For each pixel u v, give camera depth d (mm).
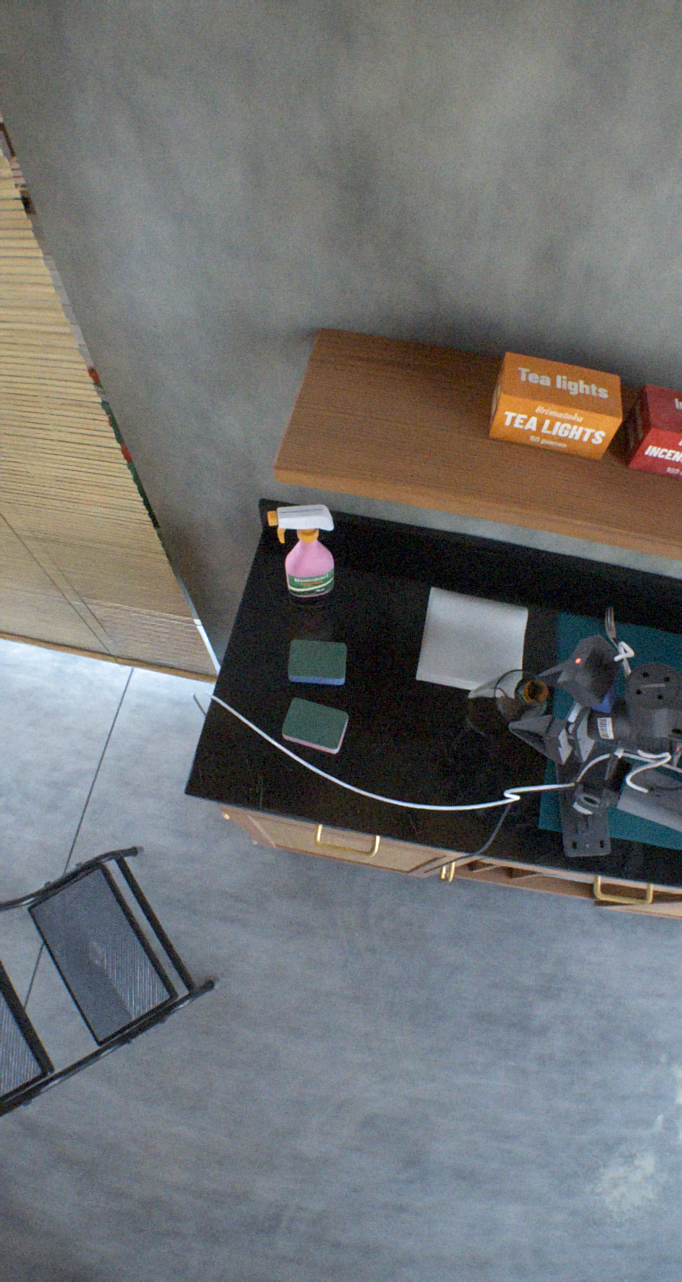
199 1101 1486
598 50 392
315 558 989
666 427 588
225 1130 1457
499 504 619
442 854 1083
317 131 511
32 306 695
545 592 1109
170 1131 1449
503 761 979
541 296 628
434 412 670
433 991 1621
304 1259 1315
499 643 1057
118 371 857
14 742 1878
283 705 1009
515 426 632
